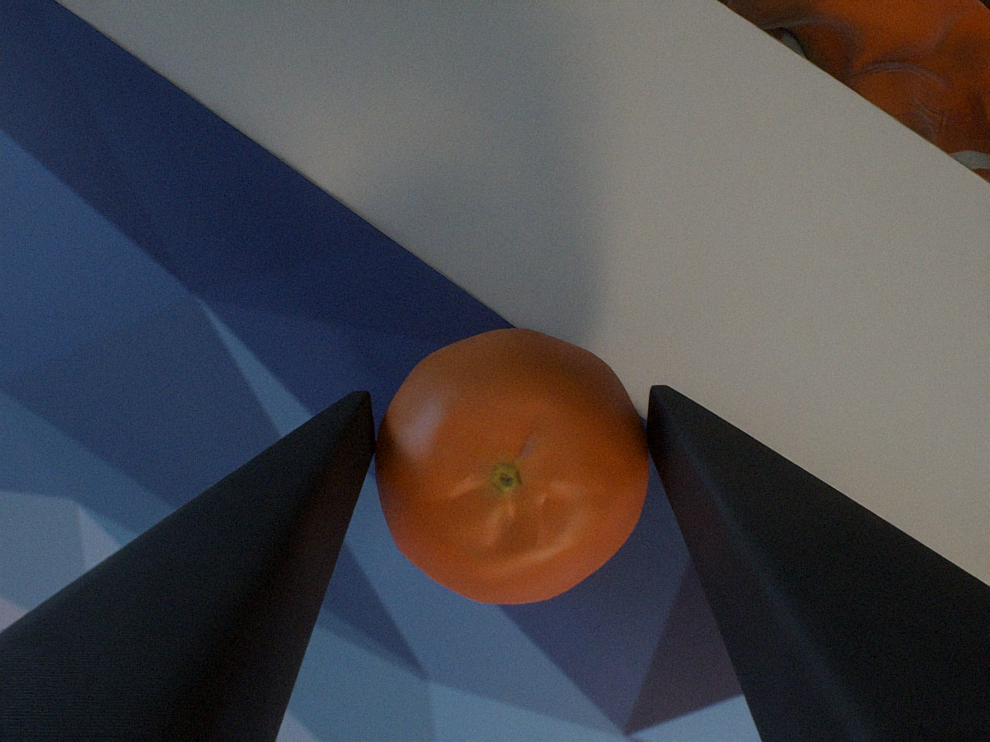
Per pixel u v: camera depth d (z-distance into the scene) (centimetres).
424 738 17.1
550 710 17.0
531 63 18.0
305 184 17.9
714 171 17.6
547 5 18.0
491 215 17.8
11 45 18.5
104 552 17.7
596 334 17.6
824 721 6.4
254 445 17.6
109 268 18.0
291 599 9.0
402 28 18.2
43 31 18.4
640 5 17.9
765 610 8.0
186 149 18.1
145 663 6.8
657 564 17.1
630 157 17.7
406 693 17.2
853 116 17.6
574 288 17.6
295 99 18.2
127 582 8.1
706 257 17.5
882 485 17.1
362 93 18.1
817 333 17.3
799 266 17.4
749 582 8.5
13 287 18.1
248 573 8.3
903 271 17.3
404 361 17.6
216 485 10.5
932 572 7.9
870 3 46.6
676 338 17.5
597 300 17.6
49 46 18.4
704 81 17.8
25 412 17.9
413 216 17.9
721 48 17.8
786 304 17.4
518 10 18.1
